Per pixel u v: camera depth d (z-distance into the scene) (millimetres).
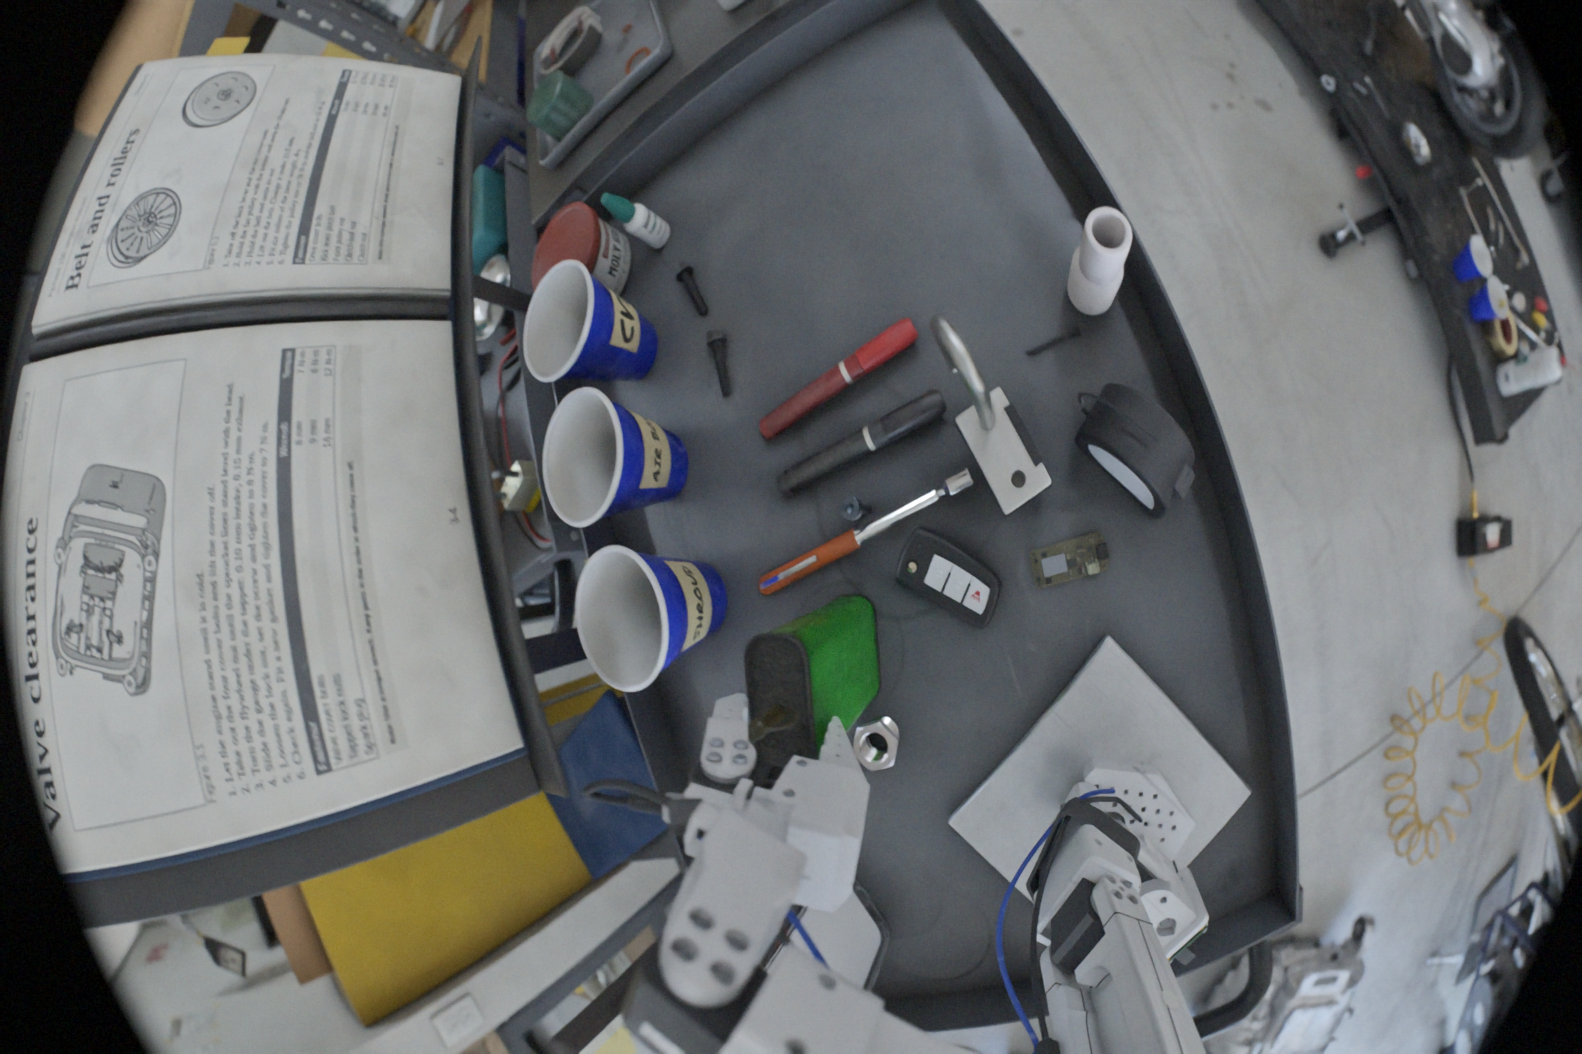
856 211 354
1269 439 843
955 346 183
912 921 334
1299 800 767
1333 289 741
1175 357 256
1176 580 270
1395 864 578
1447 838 479
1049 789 291
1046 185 299
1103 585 290
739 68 355
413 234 191
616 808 948
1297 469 812
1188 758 254
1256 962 200
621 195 438
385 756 132
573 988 923
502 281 583
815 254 367
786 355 376
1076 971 148
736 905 108
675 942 92
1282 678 208
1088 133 987
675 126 389
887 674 346
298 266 138
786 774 179
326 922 482
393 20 859
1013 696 312
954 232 326
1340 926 639
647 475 350
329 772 113
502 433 598
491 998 682
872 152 349
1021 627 311
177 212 79
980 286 320
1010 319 313
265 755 95
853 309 356
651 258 432
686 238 416
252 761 90
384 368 171
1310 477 796
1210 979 808
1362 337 711
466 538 185
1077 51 977
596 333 341
